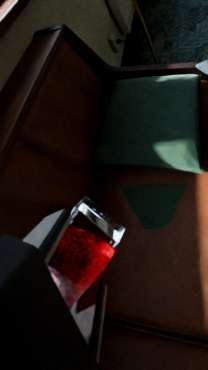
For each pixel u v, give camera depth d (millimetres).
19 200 424
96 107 732
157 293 467
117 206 617
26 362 57
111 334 450
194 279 461
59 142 549
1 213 380
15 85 539
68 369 66
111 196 641
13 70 592
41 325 66
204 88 778
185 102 639
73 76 667
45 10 766
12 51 606
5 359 53
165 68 790
